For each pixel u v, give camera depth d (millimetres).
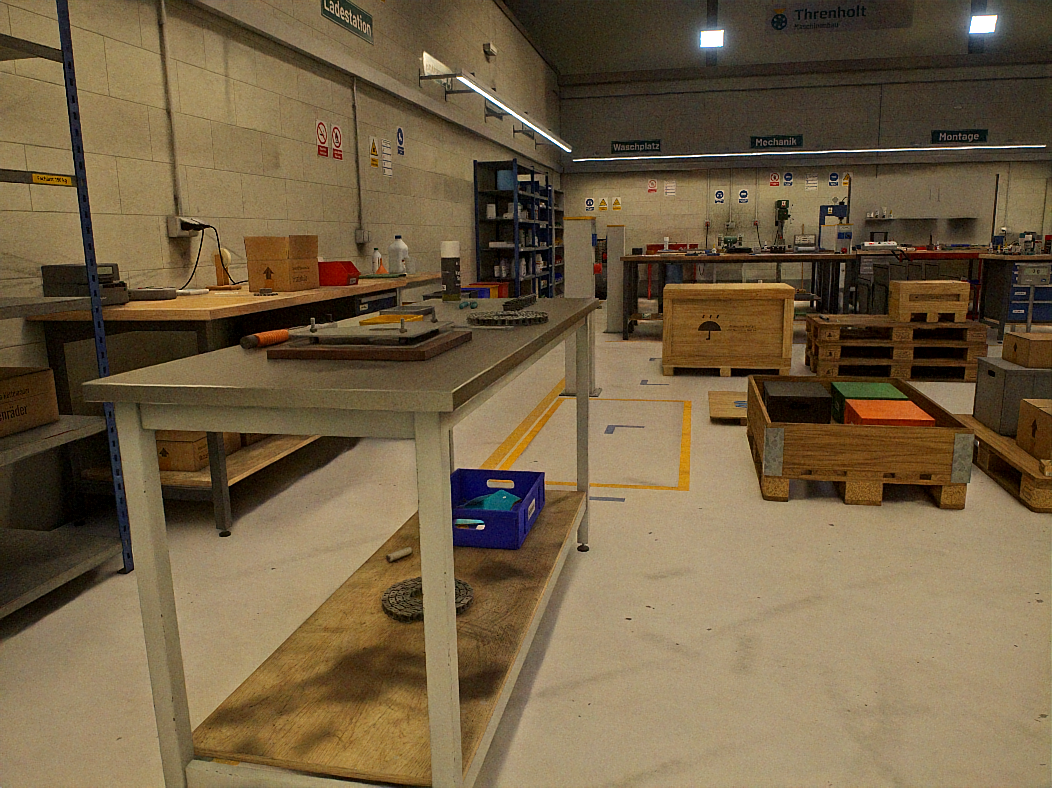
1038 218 13161
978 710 1830
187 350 3956
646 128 14182
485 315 1970
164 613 1305
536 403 5401
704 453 4082
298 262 3770
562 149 14560
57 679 2034
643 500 3371
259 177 4568
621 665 2069
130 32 3478
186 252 3926
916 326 5879
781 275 14210
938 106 13139
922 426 3373
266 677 1616
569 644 2183
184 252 3910
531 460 4013
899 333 5914
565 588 2535
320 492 3556
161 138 3711
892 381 4246
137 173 3557
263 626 2313
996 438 3705
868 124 13419
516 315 1988
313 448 4321
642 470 3805
